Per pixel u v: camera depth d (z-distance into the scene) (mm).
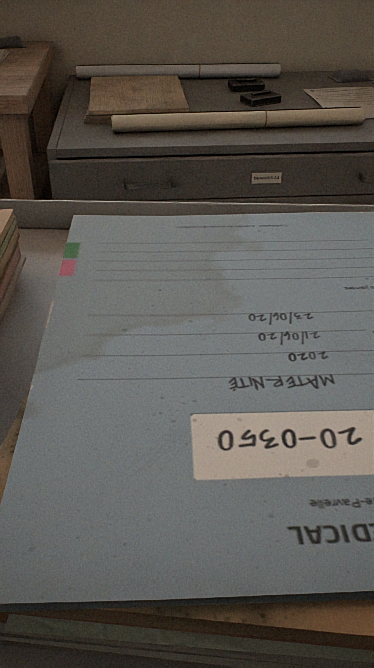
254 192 1541
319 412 314
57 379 332
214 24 1973
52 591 236
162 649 257
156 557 246
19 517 260
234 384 331
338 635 238
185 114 1550
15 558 244
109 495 270
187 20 1961
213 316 382
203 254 444
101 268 427
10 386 412
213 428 304
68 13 1926
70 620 254
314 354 352
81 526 257
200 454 291
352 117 1581
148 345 358
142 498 269
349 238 464
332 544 250
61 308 386
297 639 245
